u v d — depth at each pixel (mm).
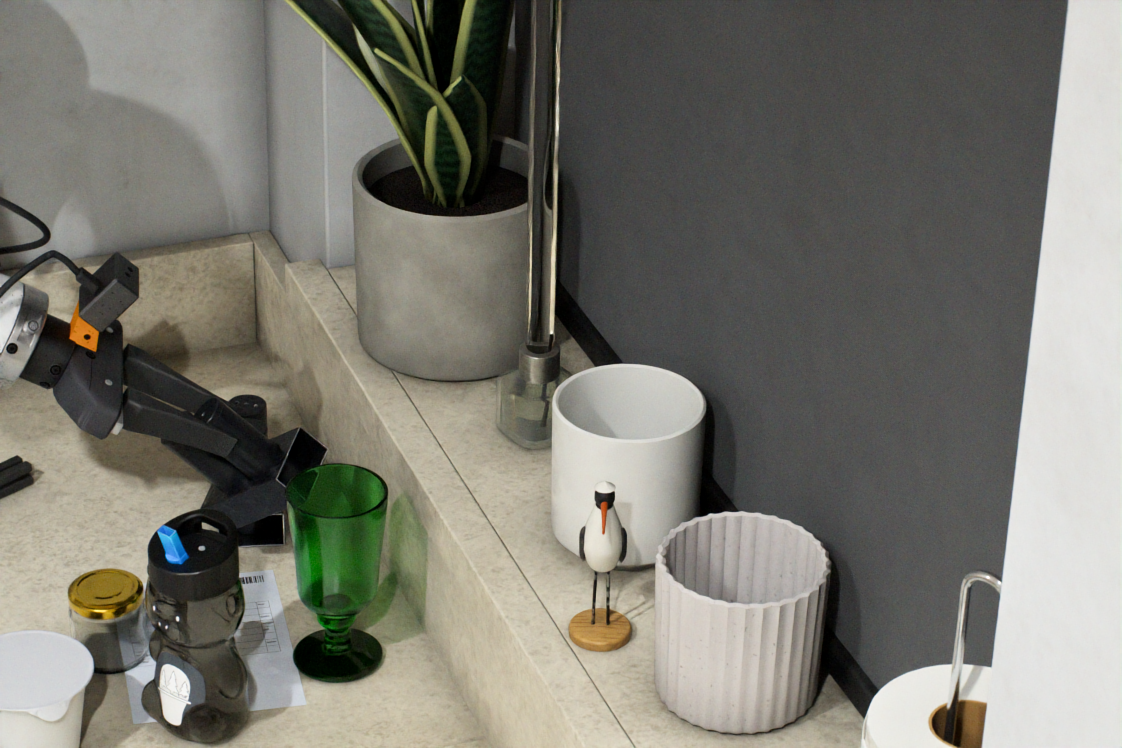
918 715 1493
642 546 2000
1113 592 1226
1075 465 1240
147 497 2363
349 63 2166
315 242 2414
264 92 2493
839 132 1777
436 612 2169
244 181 2528
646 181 2104
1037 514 1280
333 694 2139
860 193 1765
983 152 1603
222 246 2529
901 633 1814
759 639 1818
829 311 1837
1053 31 1505
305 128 2385
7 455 2413
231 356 2563
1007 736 1344
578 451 1975
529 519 2076
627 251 2167
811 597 1825
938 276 1683
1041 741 1312
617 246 2186
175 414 2131
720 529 1899
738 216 1952
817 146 1811
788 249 1882
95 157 2465
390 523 2253
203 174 2510
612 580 2012
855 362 1812
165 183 2501
